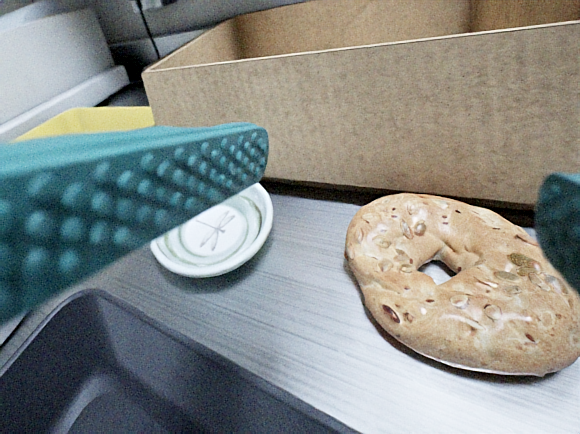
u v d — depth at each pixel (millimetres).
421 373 129
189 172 57
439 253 162
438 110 169
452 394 121
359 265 159
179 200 53
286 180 255
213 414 122
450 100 165
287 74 205
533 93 147
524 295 121
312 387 134
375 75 179
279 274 187
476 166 170
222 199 69
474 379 123
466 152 170
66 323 157
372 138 192
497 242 143
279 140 226
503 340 114
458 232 157
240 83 225
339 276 176
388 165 193
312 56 193
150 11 648
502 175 165
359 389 130
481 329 118
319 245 198
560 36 136
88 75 616
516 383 119
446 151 174
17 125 461
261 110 225
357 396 128
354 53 180
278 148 229
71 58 583
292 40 433
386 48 171
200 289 192
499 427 111
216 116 247
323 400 130
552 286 121
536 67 144
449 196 197
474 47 152
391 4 358
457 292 132
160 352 135
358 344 144
